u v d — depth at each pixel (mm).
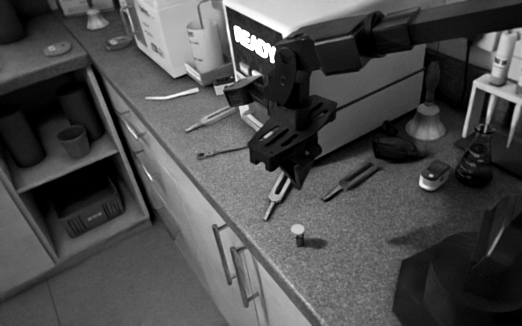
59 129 1871
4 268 1649
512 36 715
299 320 763
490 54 880
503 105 883
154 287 1773
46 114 1986
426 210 741
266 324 998
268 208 769
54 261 1787
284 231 734
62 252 1814
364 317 596
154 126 1036
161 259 1886
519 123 870
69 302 1755
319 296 629
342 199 781
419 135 895
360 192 791
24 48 1520
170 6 1105
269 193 812
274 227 743
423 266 641
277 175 850
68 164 1661
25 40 1583
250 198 806
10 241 1611
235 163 893
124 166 1800
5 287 1690
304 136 538
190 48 1190
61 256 1797
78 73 1788
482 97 832
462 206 740
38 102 1976
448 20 373
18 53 1489
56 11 1822
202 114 1058
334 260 677
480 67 908
